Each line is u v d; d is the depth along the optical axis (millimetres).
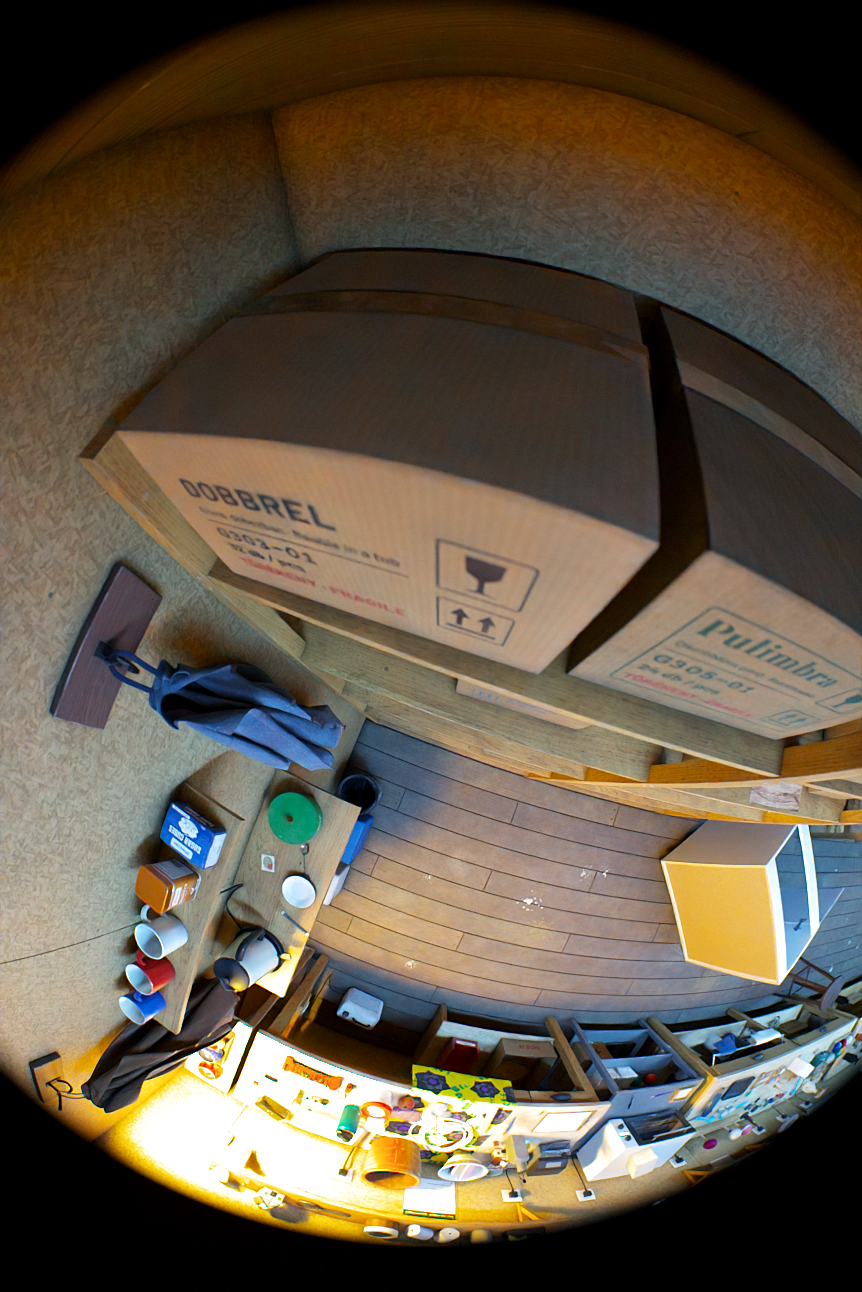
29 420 190
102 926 370
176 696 495
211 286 318
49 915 251
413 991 1433
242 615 590
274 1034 748
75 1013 208
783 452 194
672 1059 730
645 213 223
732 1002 1096
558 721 729
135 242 181
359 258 332
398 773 1947
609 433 188
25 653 262
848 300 139
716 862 1180
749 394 222
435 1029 1205
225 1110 402
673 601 208
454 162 238
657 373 281
